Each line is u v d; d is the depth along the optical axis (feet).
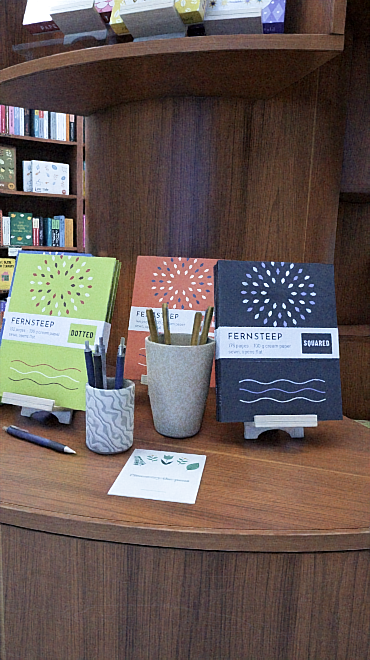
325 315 2.358
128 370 2.912
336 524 1.646
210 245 3.220
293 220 3.330
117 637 1.682
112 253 3.512
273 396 2.257
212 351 2.291
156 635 1.664
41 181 11.689
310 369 2.305
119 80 2.828
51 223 11.919
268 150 3.160
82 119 11.680
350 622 1.677
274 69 2.560
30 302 2.535
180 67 2.584
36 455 2.086
